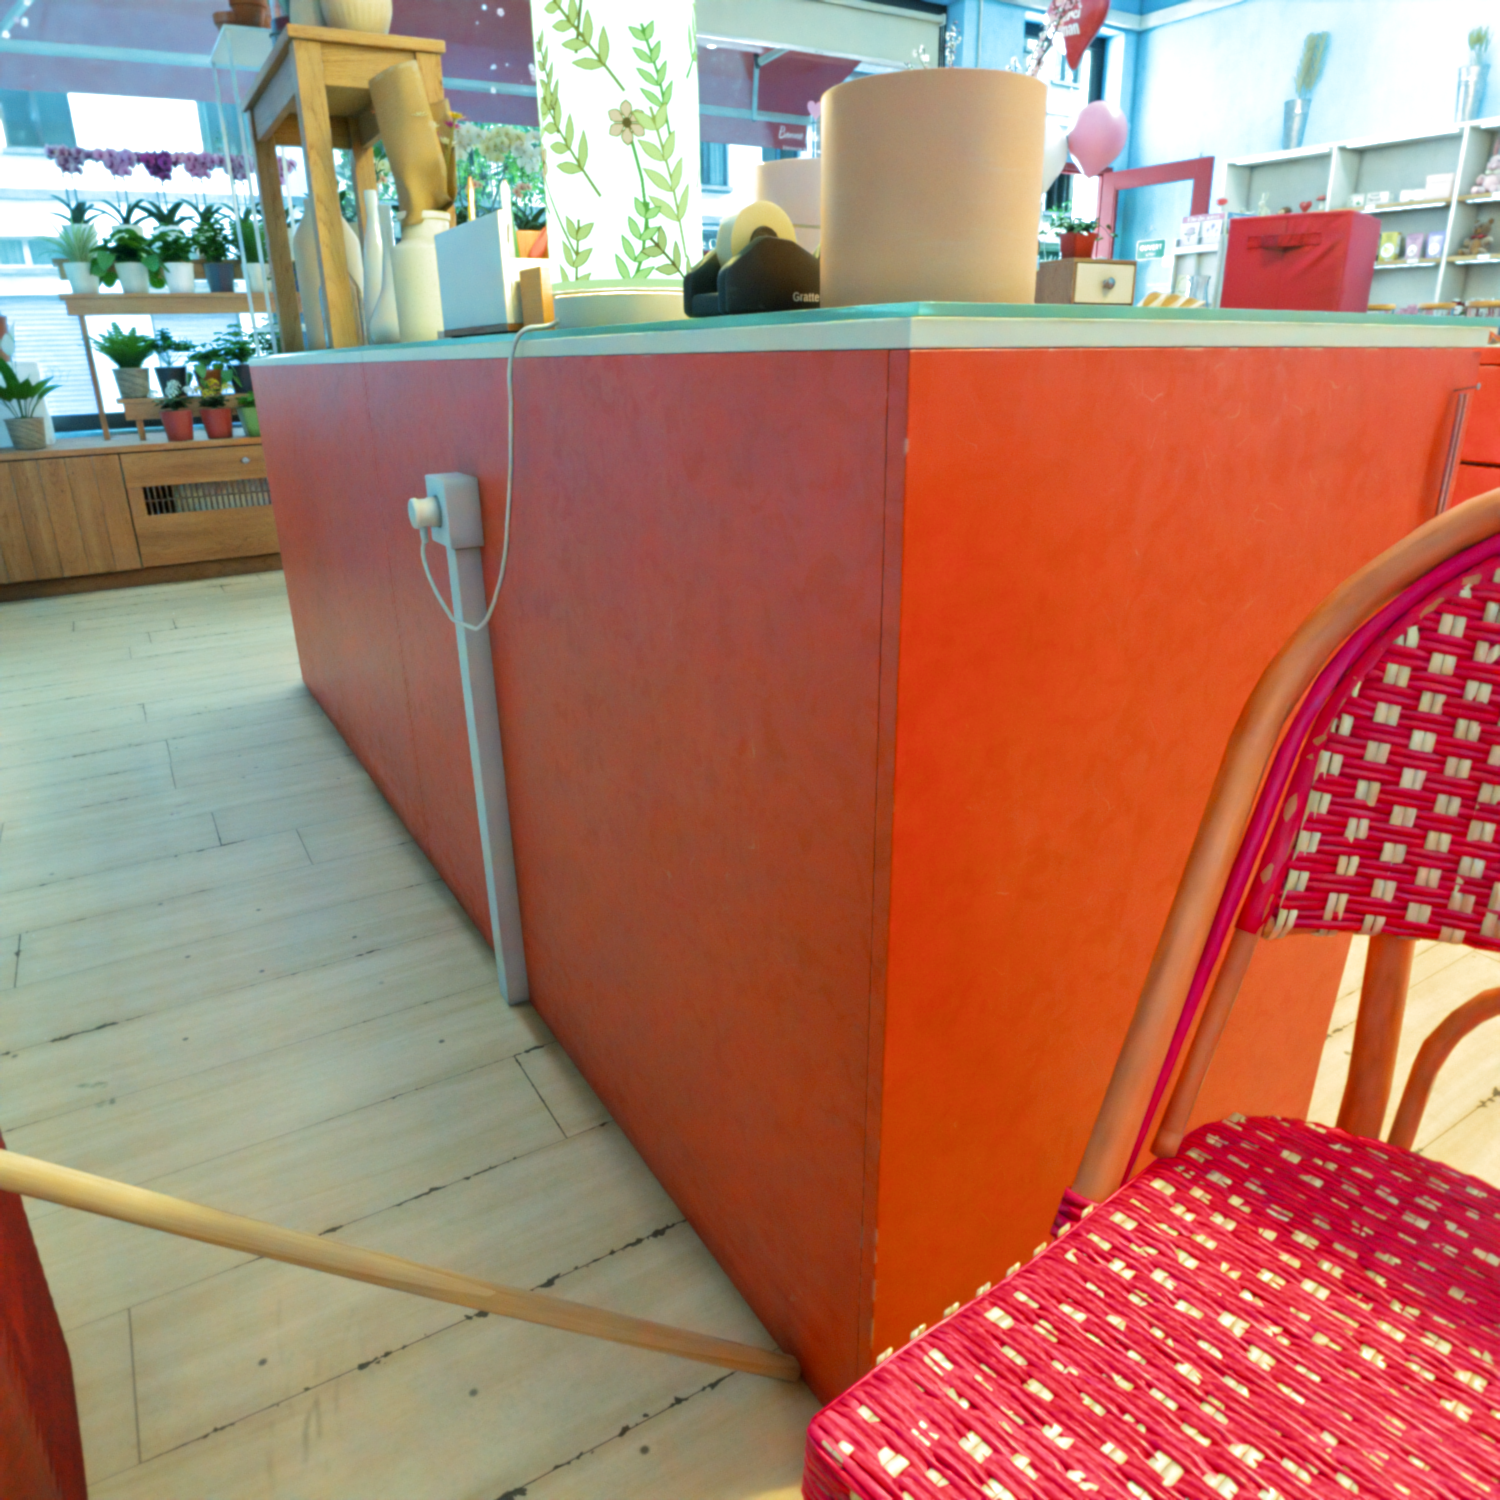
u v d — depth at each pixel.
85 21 5.701
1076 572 0.681
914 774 0.660
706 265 0.768
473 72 6.920
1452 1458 0.441
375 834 2.103
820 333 0.624
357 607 2.101
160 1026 1.499
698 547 0.810
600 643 1.022
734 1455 0.897
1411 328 0.796
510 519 1.180
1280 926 0.628
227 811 2.222
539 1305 0.834
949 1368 0.482
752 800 0.818
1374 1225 0.578
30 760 2.531
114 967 1.648
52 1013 1.531
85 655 3.455
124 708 2.906
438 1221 1.152
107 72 6.016
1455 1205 0.596
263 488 4.747
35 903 1.849
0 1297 0.707
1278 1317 0.514
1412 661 0.606
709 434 0.761
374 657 2.050
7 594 4.286
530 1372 0.976
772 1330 1.003
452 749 1.641
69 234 4.561
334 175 1.813
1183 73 7.264
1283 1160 0.629
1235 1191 0.602
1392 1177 0.618
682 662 0.875
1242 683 0.819
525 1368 0.980
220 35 2.274
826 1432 0.449
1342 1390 0.474
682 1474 0.882
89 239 4.412
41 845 2.076
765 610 0.744
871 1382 0.474
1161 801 0.809
